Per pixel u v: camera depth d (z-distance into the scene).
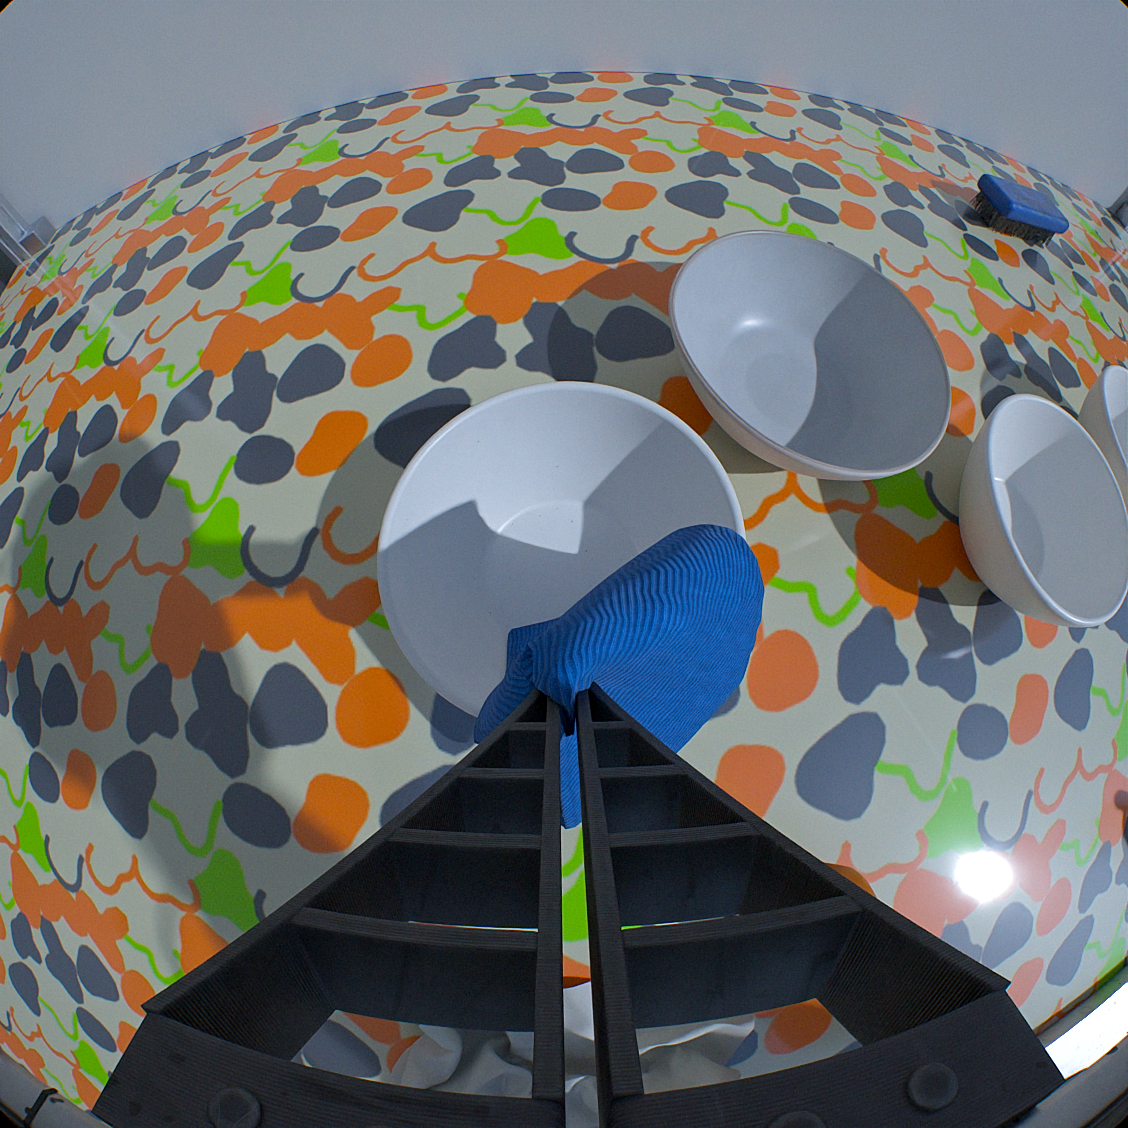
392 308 0.304
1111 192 0.389
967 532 0.230
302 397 0.287
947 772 0.223
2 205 0.298
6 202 0.303
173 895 0.204
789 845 0.051
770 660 0.243
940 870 0.207
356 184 0.350
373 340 0.297
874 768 0.226
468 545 0.239
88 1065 0.148
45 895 0.192
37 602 0.251
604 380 0.286
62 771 0.220
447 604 0.220
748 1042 0.185
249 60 0.310
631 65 0.401
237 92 0.343
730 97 0.397
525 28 0.350
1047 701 0.230
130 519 0.267
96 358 0.310
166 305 0.320
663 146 0.359
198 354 0.302
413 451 0.275
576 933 0.208
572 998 0.191
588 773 0.071
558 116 0.375
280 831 0.219
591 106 0.382
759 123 0.380
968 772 0.222
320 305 0.308
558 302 0.303
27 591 0.254
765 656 0.243
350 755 0.231
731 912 0.058
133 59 0.241
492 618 0.239
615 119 0.373
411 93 0.403
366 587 0.254
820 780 0.226
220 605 0.252
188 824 0.217
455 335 0.296
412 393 0.285
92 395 0.299
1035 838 0.206
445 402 0.283
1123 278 0.363
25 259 0.382
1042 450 0.235
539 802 0.071
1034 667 0.236
